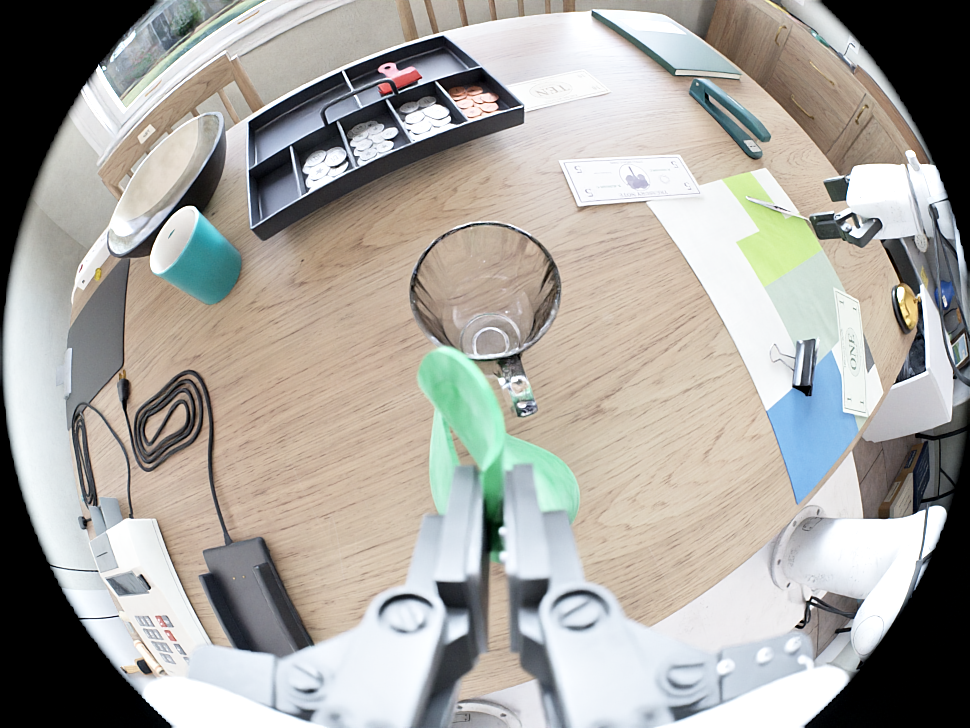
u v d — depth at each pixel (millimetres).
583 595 52
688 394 297
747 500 267
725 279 321
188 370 323
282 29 634
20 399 264
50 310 504
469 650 51
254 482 295
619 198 348
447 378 97
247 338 333
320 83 363
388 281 337
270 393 316
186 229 300
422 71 376
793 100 834
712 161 364
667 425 291
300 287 343
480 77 356
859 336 294
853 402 274
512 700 310
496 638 252
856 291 311
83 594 250
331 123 329
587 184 353
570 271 331
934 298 572
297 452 301
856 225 217
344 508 287
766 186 352
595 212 346
